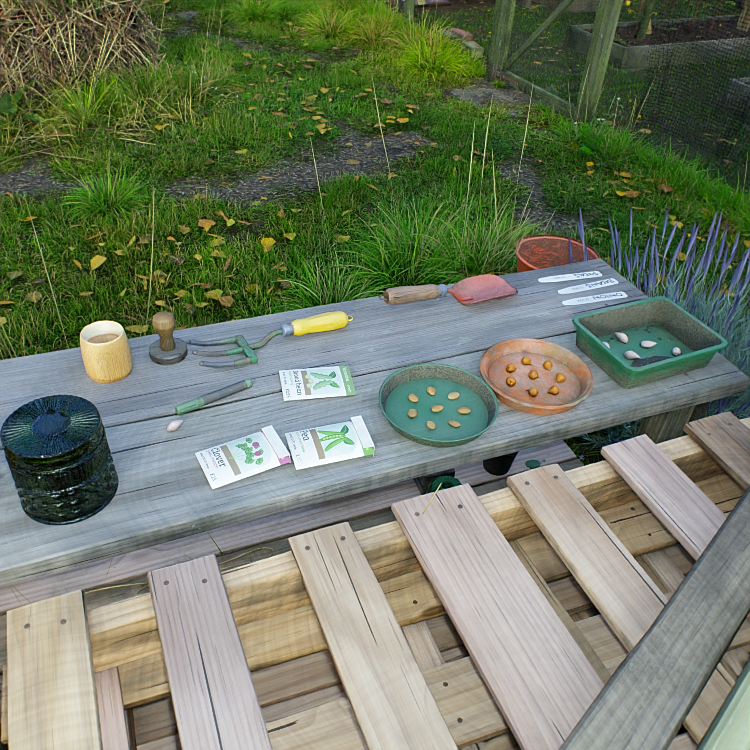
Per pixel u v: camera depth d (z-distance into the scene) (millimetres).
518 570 907
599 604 879
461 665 934
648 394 1254
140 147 3697
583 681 795
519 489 1016
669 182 3636
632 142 4166
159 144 3792
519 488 1017
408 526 952
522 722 755
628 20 6752
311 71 4873
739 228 3306
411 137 4083
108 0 4205
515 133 4217
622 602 878
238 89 4503
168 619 826
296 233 3070
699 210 3384
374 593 869
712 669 742
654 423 1348
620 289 1527
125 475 1040
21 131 3800
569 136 4043
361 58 5202
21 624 812
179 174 3480
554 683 791
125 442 1092
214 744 721
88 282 2690
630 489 1115
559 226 3307
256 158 3636
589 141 3940
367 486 1080
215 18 5913
